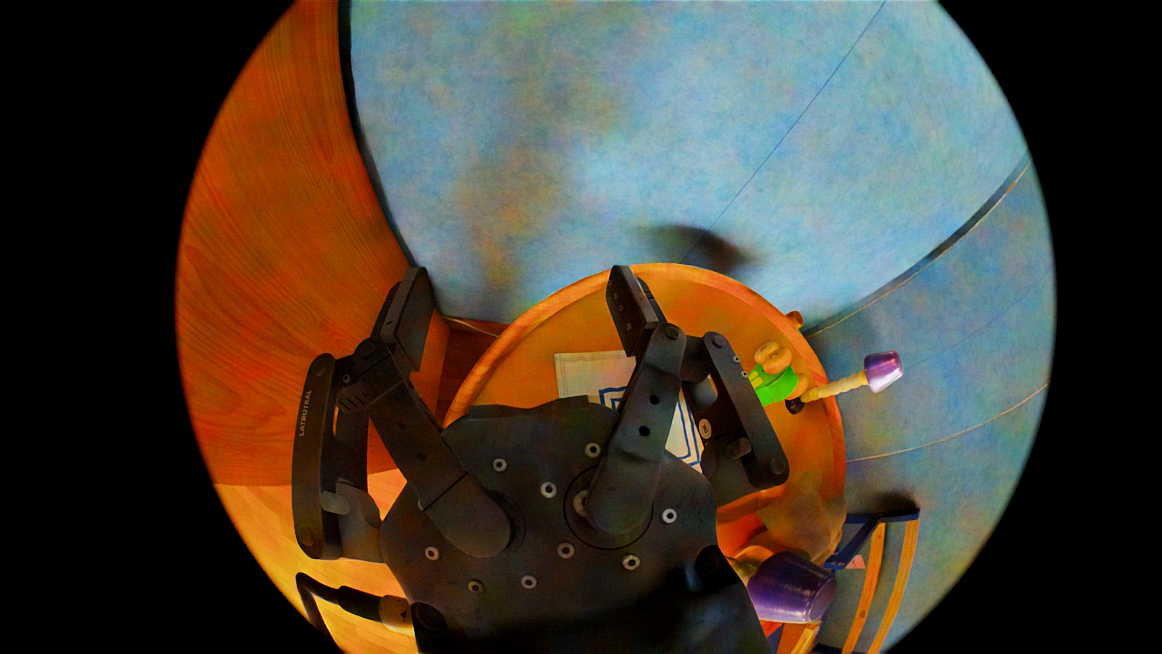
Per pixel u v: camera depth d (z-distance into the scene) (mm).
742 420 65
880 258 424
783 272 495
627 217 364
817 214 336
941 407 273
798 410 273
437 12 90
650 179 304
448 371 627
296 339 126
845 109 169
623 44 156
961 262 255
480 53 145
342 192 173
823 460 260
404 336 63
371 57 97
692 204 341
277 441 69
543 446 50
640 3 118
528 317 215
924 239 331
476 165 264
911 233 326
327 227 162
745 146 251
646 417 56
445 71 150
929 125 115
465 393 168
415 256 404
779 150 247
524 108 210
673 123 233
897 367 149
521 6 111
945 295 316
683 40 149
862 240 377
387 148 206
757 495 212
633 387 63
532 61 165
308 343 146
